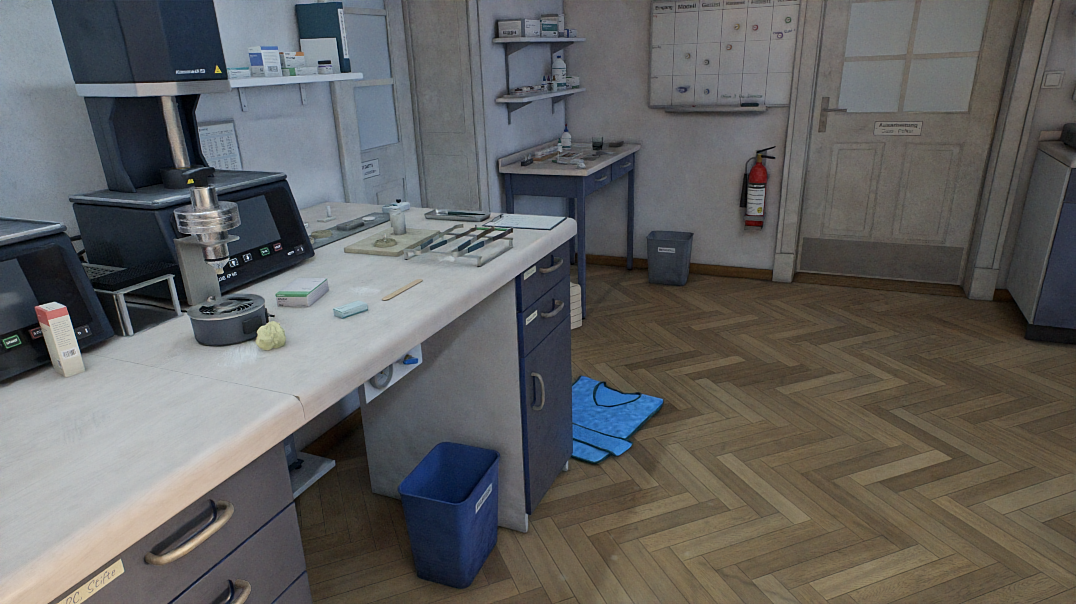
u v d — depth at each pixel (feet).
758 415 9.212
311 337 4.235
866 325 11.997
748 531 7.034
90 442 3.150
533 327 6.488
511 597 6.291
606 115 14.732
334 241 6.427
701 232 14.746
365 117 10.705
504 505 7.085
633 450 8.505
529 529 7.168
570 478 7.993
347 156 8.418
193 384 3.674
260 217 5.357
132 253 4.863
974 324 11.886
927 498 7.465
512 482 6.935
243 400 3.478
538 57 13.474
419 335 4.463
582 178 11.761
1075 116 11.583
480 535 6.490
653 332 12.017
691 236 14.164
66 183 5.509
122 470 2.923
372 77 10.760
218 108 6.732
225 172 5.875
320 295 4.936
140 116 5.178
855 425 8.902
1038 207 11.326
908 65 12.846
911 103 13.061
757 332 11.863
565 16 14.387
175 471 2.906
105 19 4.524
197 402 3.477
